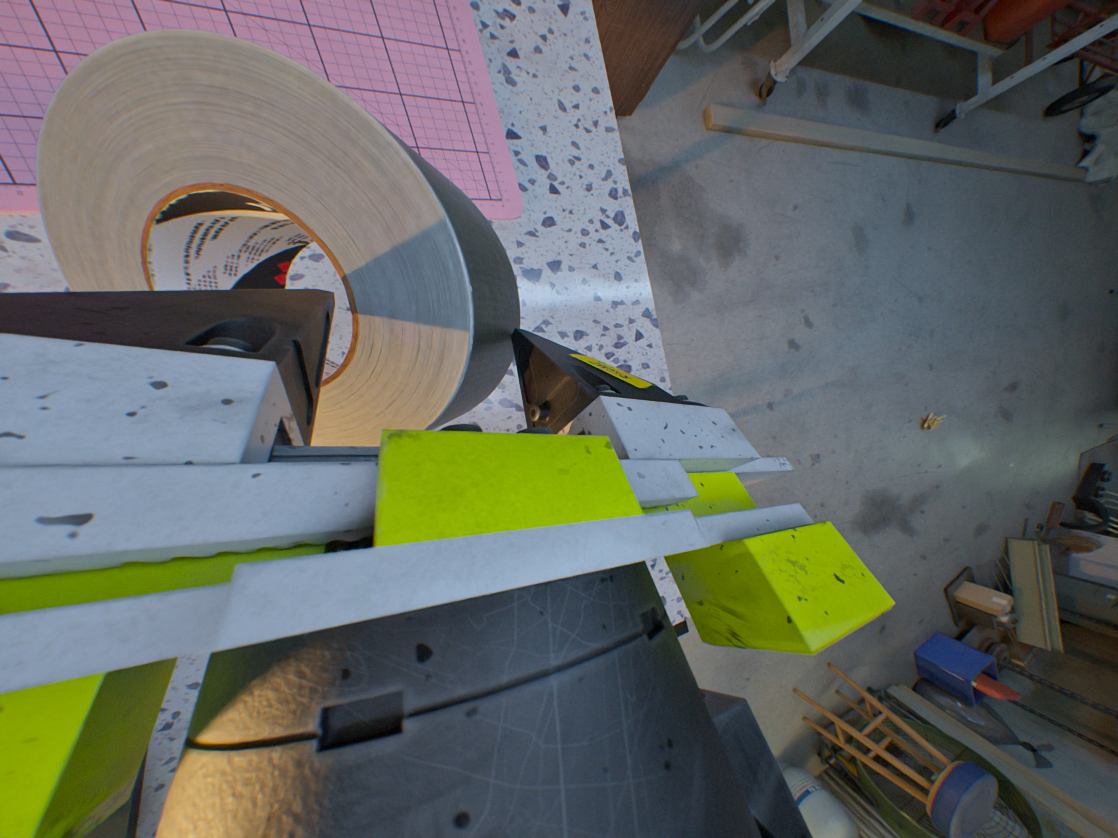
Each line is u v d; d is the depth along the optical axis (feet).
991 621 7.833
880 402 6.397
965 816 4.545
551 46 1.004
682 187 4.407
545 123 1.022
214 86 0.246
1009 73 6.724
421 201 0.254
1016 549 8.719
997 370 7.836
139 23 0.707
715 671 5.603
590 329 1.145
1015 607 8.346
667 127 4.240
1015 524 9.075
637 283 1.189
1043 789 5.875
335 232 0.278
